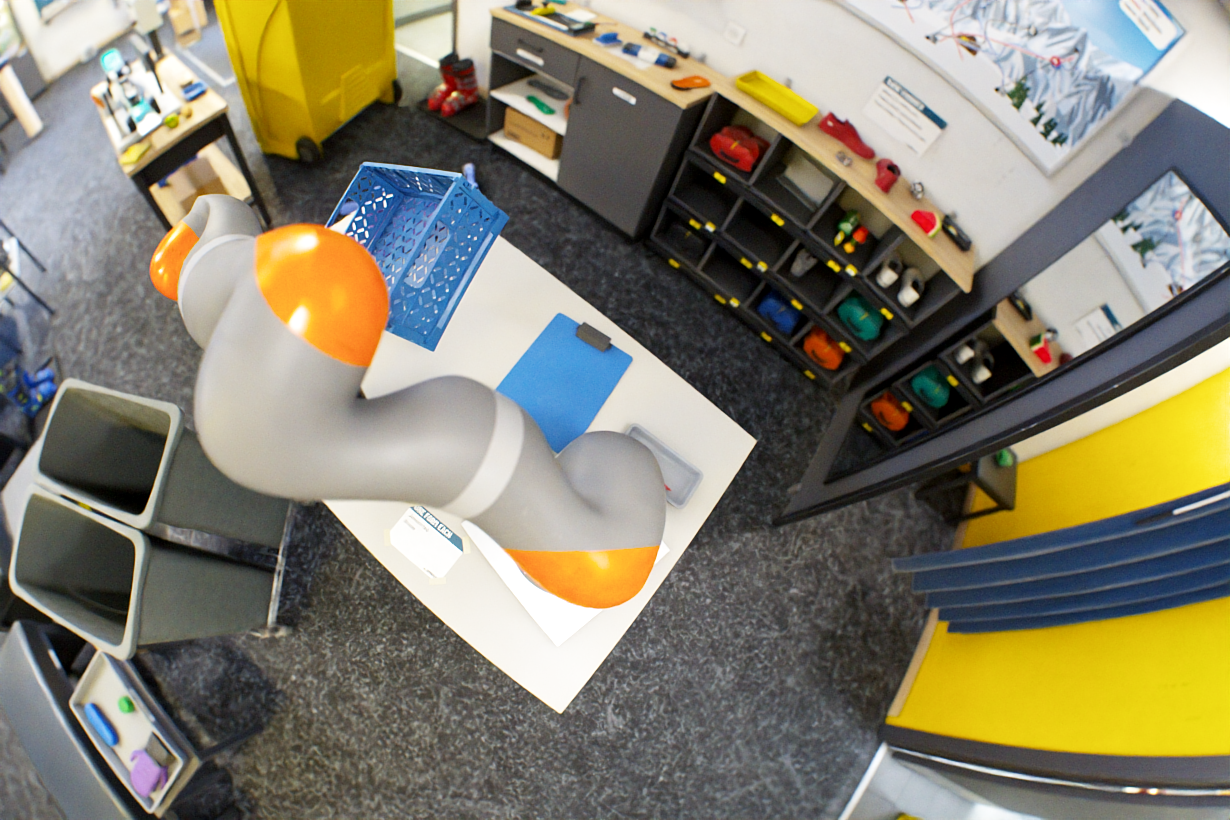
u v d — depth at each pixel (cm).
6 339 97.5
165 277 38.6
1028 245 120.0
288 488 30.1
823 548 190.0
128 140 92.4
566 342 110.8
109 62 95.6
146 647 85.7
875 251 165.0
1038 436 179.6
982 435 94.7
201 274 31.0
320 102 171.9
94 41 189.7
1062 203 106.9
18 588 38.5
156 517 60.4
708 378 207.4
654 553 55.6
